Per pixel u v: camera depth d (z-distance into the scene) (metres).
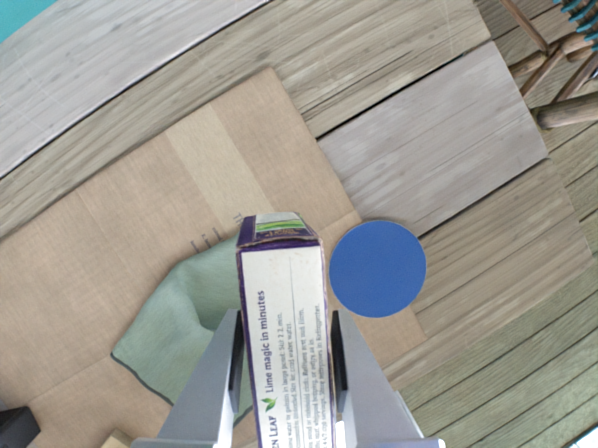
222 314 0.367
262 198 0.360
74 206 0.354
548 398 1.402
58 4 0.334
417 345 0.389
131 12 0.338
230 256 0.357
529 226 0.378
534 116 0.720
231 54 0.347
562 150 1.279
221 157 0.354
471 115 0.362
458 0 0.348
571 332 1.369
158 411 0.383
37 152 0.360
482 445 1.414
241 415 0.386
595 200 1.307
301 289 0.121
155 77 0.347
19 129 0.347
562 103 0.651
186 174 0.355
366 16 0.347
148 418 0.384
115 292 0.366
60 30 0.337
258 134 0.353
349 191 0.367
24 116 0.345
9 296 0.362
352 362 0.122
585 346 1.380
